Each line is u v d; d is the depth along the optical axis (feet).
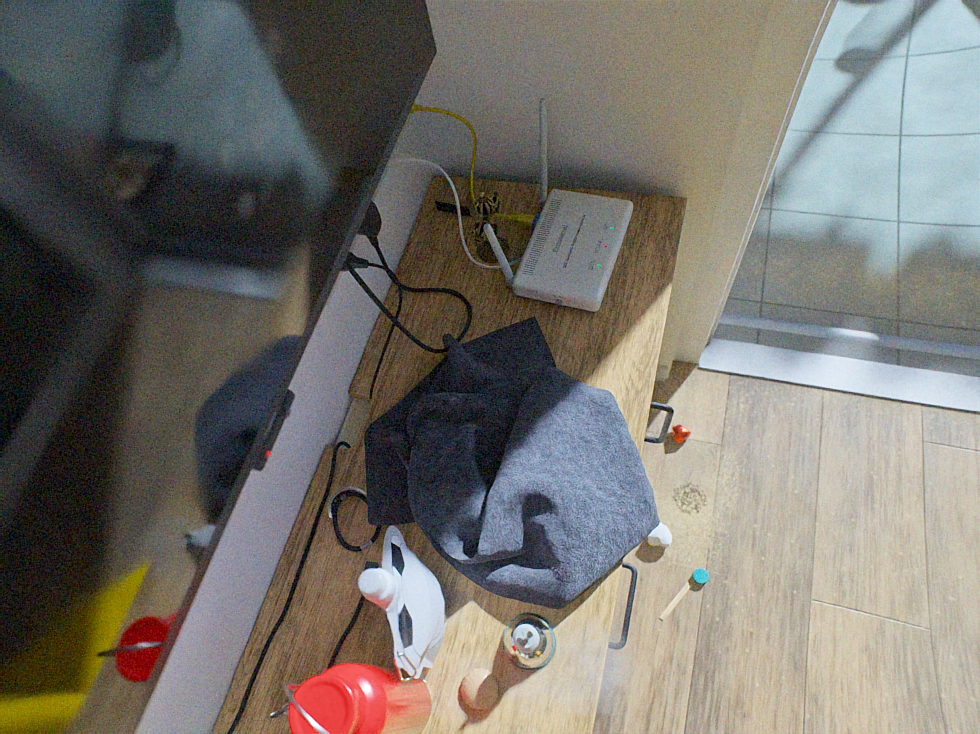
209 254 1.254
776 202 5.327
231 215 1.296
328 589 2.409
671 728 3.739
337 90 1.594
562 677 2.141
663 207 2.970
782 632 3.871
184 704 2.069
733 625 3.934
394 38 1.834
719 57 2.375
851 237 5.054
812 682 3.726
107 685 1.196
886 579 3.908
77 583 1.083
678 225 2.909
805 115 5.709
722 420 4.544
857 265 4.931
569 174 3.142
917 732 3.566
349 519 2.522
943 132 5.367
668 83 2.536
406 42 1.913
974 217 4.955
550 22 2.438
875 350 4.592
